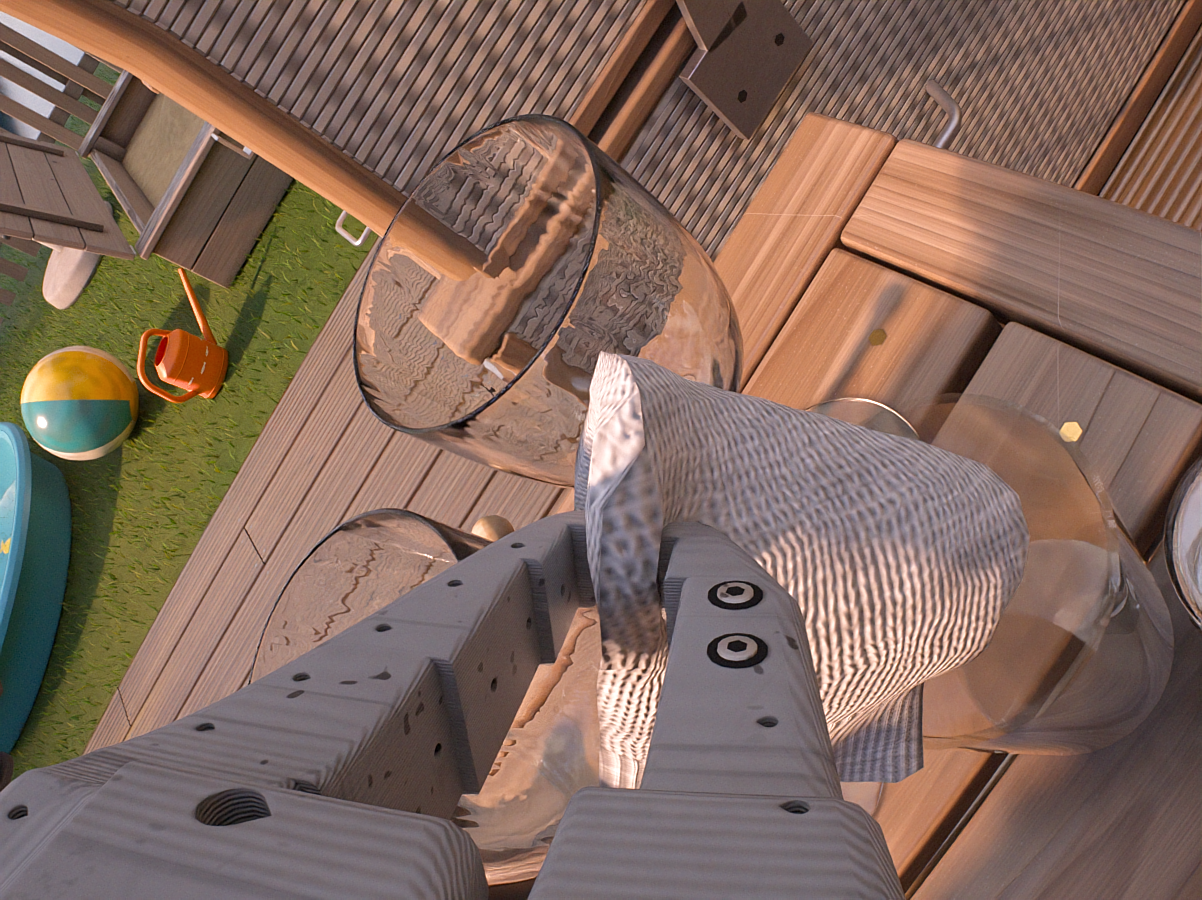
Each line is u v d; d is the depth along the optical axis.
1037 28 0.849
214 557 2.090
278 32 0.503
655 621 0.112
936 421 0.315
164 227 2.305
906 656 0.133
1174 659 0.237
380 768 0.077
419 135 0.578
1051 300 0.292
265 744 0.074
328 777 0.070
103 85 3.754
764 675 0.080
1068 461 0.273
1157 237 0.275
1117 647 0.248
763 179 0.746
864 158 0.358
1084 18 0.883
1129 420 0.265
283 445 2.042
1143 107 1.011
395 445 1.769
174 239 2.353
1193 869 0.217
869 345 0.331
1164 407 0.259
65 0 0.434
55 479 2.826
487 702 0.094
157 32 0.468
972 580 0.131
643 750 0.142
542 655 0.108
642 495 0.103
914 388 0.315
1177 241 0.270
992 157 0.900
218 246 2.426
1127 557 0.257
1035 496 0.277
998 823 0.253
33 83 3.596
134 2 0.455
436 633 0.090
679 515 0.117
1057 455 0.276
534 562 0.103
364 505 1.773
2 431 2.875
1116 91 0.974
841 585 0.123
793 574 0.120
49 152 2.964
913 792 0.272
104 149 3.144
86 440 2.457
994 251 0.310
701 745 0.072
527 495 1.496
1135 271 0.276
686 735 0.073
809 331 0.350
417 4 0.538
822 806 0.051
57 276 3.430
